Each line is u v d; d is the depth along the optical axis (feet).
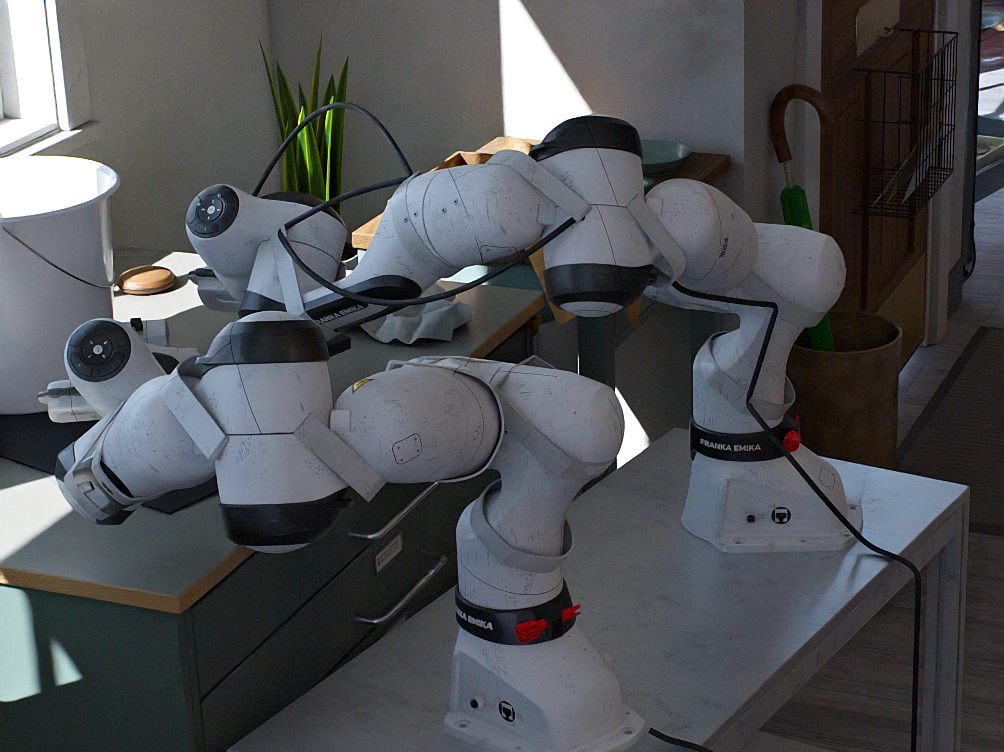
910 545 9.327
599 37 12.354
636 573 9.167
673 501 9.783
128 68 11.854
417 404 6.993
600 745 7.895
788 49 12.789
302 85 13.181
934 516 9.550
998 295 17.785
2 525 8.566
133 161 11.996
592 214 8.128
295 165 12.151
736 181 12.331
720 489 9.297
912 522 9.505
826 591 8.961
